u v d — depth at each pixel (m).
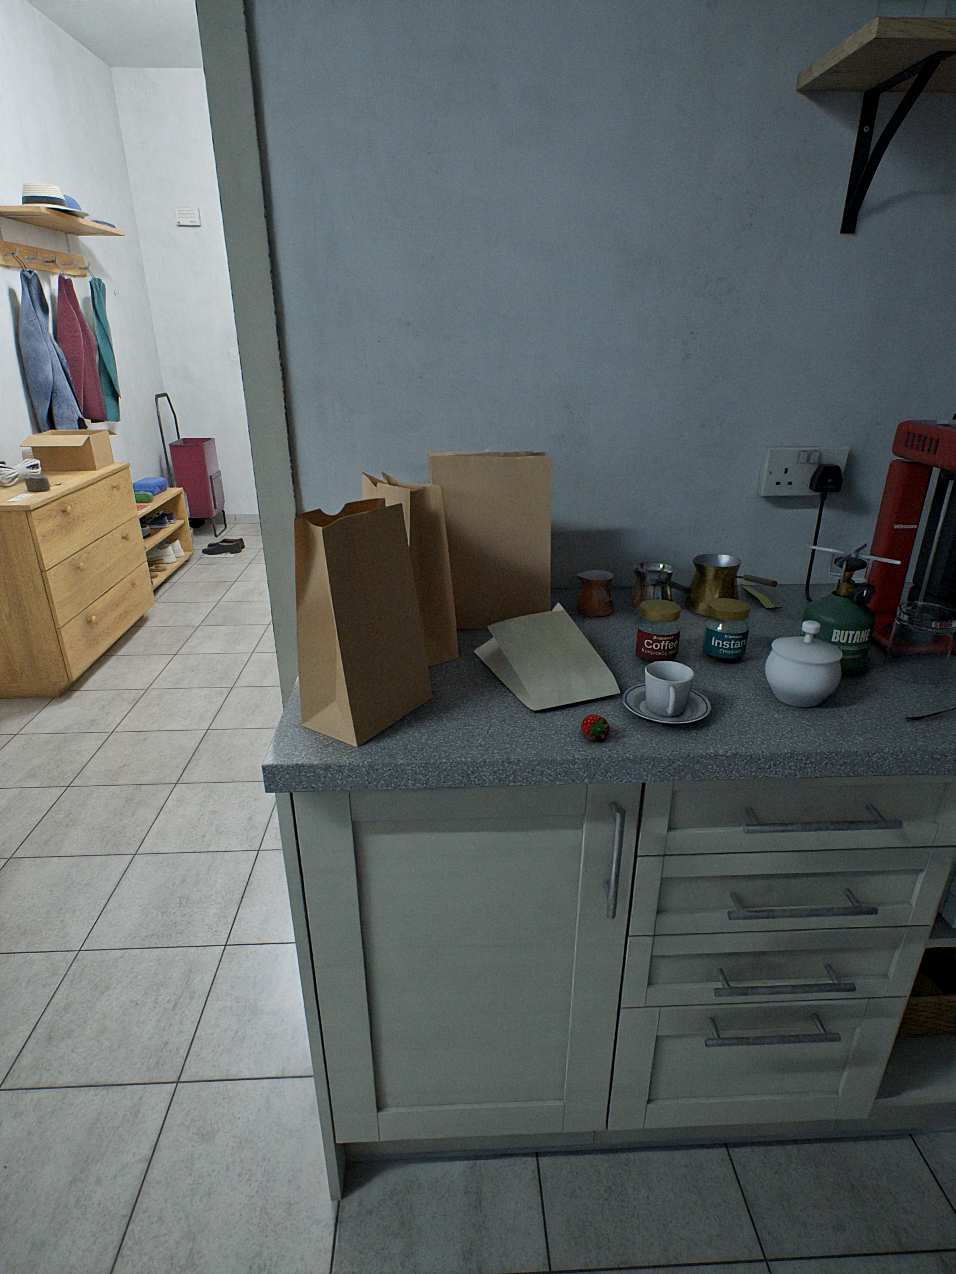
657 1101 1.170
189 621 3.657
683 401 1.270
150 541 4.069
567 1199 1.230
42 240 3.562
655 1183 1.252
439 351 1.220
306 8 1.030
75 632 2.899
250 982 1.638
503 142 1.105
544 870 0.972
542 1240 1.174
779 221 1.165
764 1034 1.122
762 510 1.356
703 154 1.123
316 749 0.861
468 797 0.909
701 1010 1.083
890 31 0.891
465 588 1.180
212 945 1.737
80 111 3.967
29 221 3.367
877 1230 1.187
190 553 4.562
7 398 3.250
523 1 1.038
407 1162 1.285
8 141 3.296
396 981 1.041
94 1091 1.405
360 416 1.256
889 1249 1.162
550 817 0.937
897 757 0.866
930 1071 1.262
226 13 1.019
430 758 0.843
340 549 0.817
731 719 0.925
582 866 0.962
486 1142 1.286
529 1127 1.174
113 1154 1.298
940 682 1.021
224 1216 1.207
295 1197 1.233
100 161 4.191
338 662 0.858
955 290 1.218
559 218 1.149
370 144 1.098
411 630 0.931
